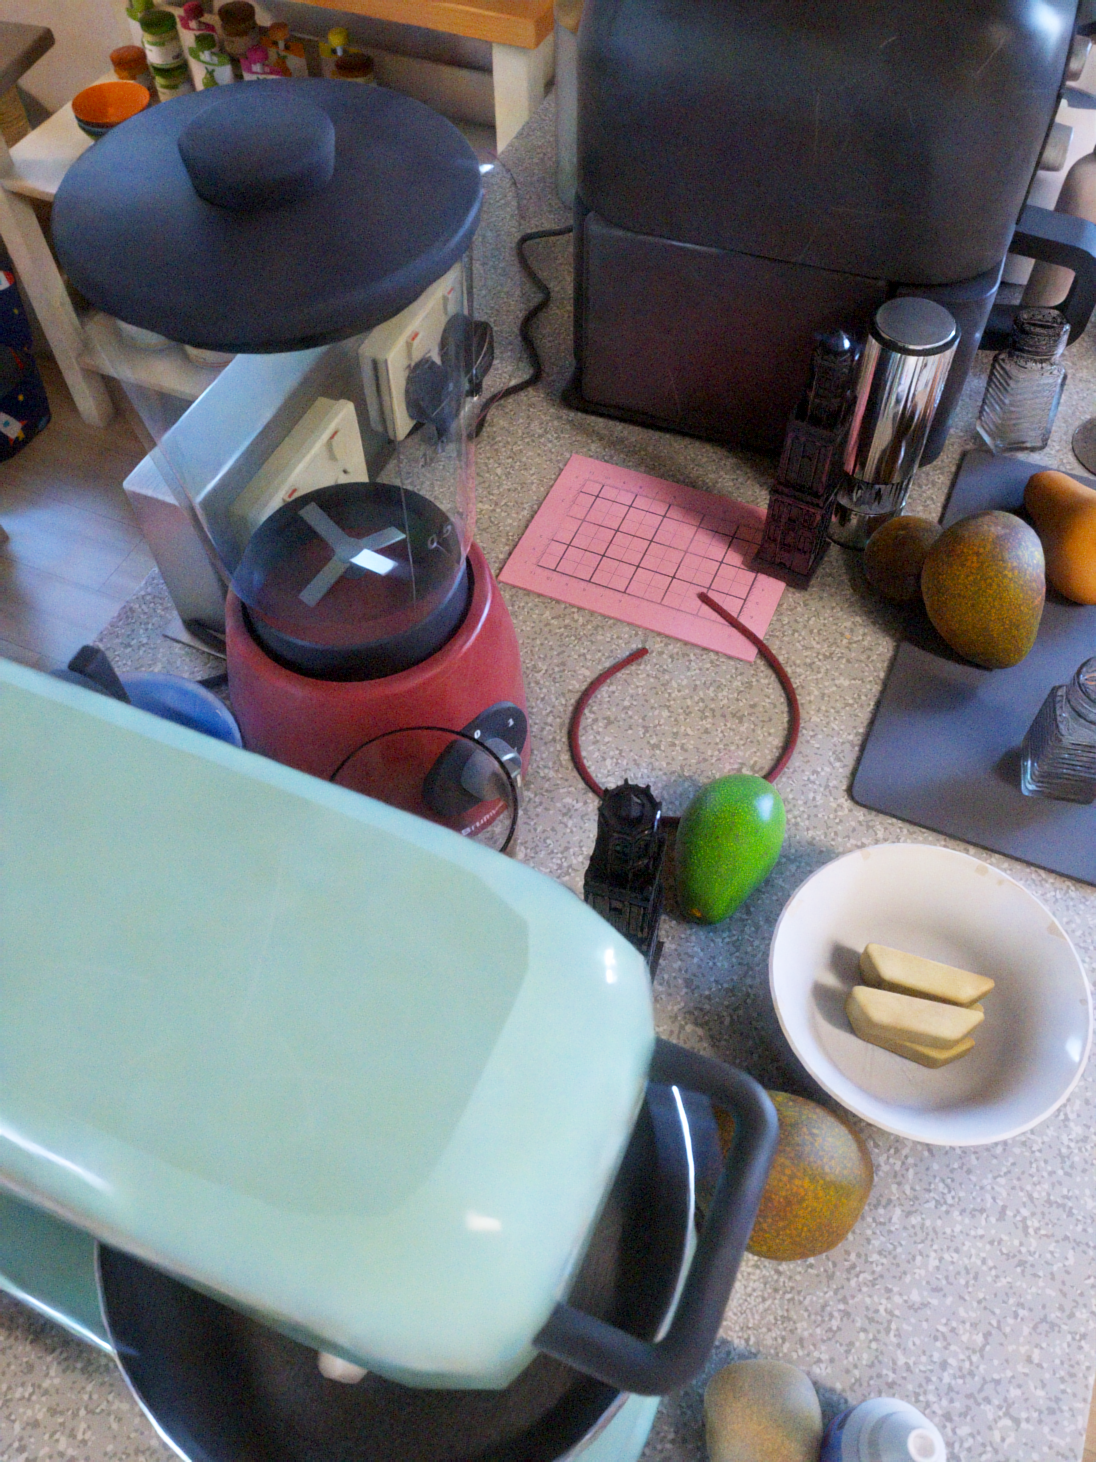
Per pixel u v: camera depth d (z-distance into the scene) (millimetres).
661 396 836
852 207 679
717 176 692
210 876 281
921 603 771
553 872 668
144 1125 247
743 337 774
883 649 756
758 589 783
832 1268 549
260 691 567
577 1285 488
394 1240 236
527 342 929
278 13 1947
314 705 553
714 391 817
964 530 694
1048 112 642
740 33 633
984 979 577
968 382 902
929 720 718
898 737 712
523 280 984
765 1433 479
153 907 276
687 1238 382
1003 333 838
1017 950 593
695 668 750
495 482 848
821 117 645
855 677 744
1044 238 775
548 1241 251
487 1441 448
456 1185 242
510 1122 250
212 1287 256
